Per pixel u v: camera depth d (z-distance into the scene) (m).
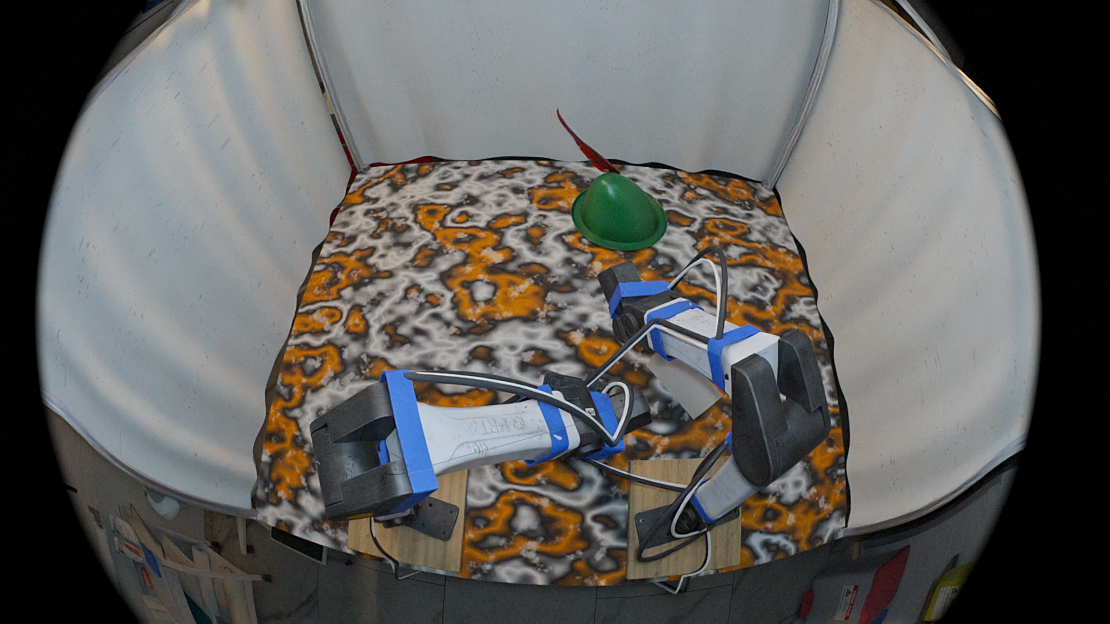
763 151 0.942
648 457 0.671
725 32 0.641
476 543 0.600
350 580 1.218
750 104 0.818
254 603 1.041
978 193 0.155
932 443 0.333
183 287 0.460
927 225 0.392
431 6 0.646
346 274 0.882
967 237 0.247
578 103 0.889
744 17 0.589
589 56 0.773
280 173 0.711
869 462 0.537
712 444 0.676
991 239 0.136
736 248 0.907
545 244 0.911
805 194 0.849
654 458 0.670
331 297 0.851
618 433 0.418
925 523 0.599
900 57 0.256
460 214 0.964
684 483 0.629
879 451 0.513
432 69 0.804
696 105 0.848
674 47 0.728
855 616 0.595
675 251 0.899
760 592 1.143
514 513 0.628
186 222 0.435
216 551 1.147
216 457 0.513
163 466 0.349
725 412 0.706
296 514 0.603
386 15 0.657
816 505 0.589
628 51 0.746
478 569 0.576
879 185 0.531
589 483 0.652
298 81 0.676
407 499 0.260
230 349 0.612
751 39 0.643
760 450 0.283
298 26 0.589
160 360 0.388
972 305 0.250
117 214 0.231
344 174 1.025
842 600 0.784
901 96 0.347
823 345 0.768
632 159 1.049
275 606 1.069
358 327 0.810
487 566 0.579
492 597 1.223
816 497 0.597
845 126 0.610
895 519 0.362
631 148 1.015
